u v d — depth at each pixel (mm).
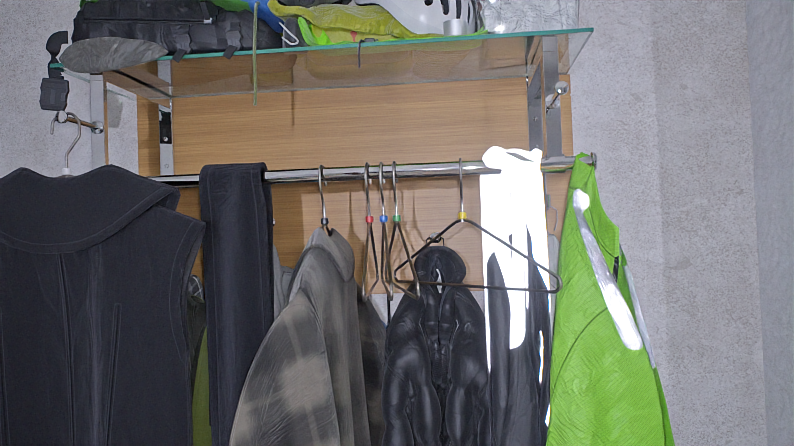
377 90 1389
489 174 1098
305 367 881
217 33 1147
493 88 1365
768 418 1310
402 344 1223
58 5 1491
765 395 1318
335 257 1027
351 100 1395
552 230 1347
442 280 1332
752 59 1319
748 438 1322
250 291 1097
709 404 1331
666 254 1346
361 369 1249
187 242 1022
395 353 1221
